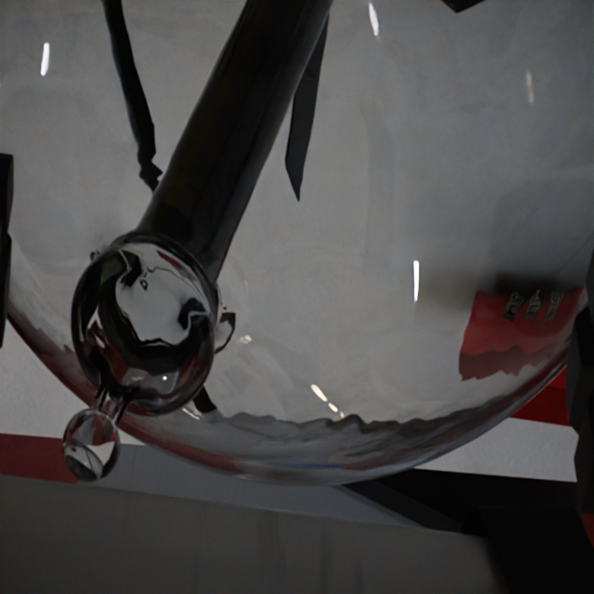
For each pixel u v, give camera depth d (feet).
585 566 0.456
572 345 0.635
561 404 1.194
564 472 1.320
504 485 2.894
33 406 1.463
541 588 0.447
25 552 0.436
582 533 0.467
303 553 0.450
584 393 0.620
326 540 0.455
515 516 0.470
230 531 0.452
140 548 0.442
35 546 0.437
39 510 0.447
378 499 2.328
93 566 0.436
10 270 0.623
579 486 0.609
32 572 0.432
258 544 0.450
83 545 0.440
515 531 0.464
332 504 2.344
